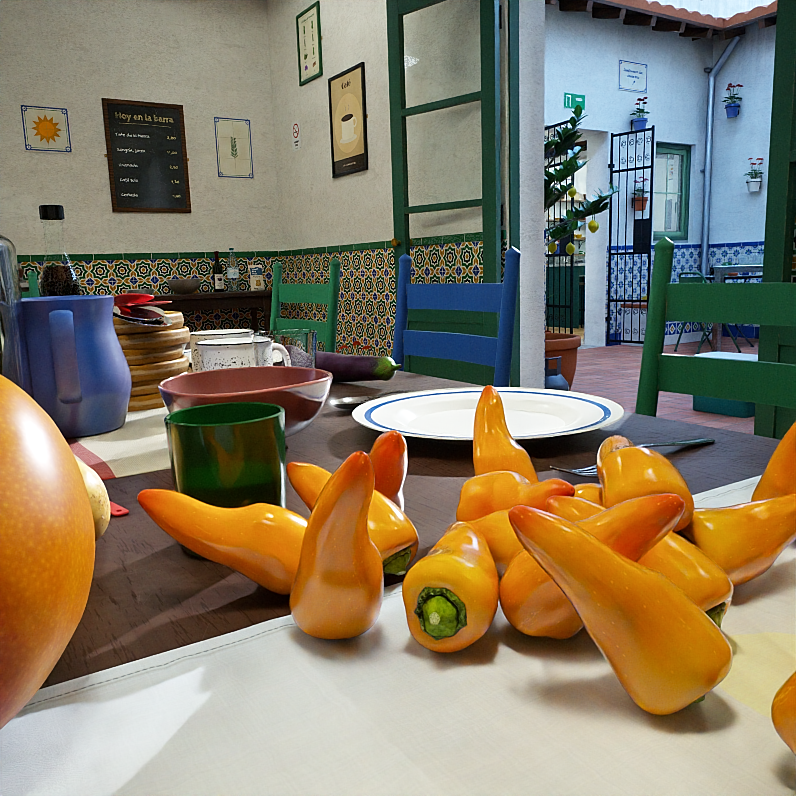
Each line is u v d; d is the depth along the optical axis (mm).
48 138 4930
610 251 7831
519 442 646
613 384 5550
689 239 8677
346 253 5008
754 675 280
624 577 247
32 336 716
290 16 5296
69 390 684
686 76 8212
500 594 307
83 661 308
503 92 3535
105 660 308
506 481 397
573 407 738
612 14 7147
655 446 592
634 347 7890
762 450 608
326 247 5225
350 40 4648
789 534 345
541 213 3742
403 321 1693
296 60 5301
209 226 5593
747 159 8209
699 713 257
